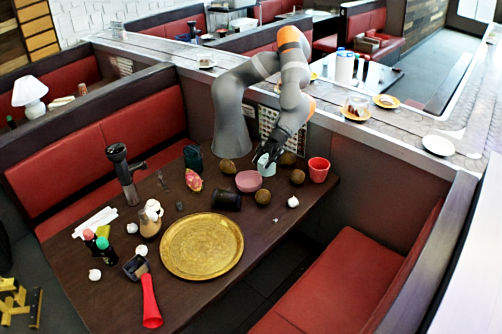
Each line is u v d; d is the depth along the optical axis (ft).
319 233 6.510
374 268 4.817
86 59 10.082
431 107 4.898
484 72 6.505
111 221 4.734
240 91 5.197
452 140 4.193
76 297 3.661
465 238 2.428
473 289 1.889
